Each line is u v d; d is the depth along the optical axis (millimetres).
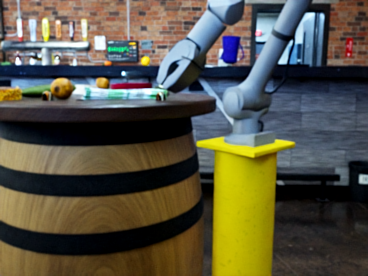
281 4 5697
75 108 761
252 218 830
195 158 1073
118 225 866
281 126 2986
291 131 2990
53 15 5844
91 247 851
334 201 2877
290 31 744
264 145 834
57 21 3571
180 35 5833
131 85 1033
